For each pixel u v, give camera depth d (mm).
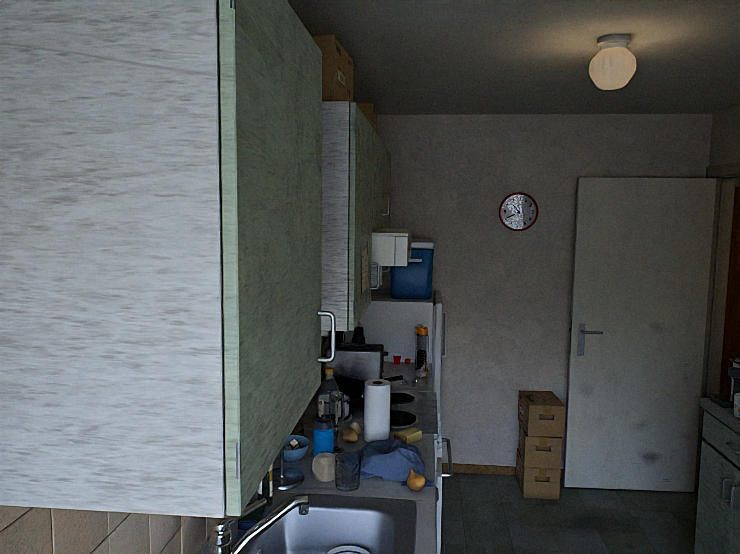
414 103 3450
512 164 3837
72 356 707
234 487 708
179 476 710
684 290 3688
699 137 3716
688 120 3711
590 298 3726
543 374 3961
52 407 716
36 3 666
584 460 3838
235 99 661
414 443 2272
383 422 2253
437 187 3896
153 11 655
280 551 1778
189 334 691
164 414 704
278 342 877
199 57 656
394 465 1974
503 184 3855
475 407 4027
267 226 802
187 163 670
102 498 723
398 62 2490
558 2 1753
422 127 3865
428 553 1549
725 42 2149
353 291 1788
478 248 3913
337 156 1748
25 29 671
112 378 705
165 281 687
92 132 676
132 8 657
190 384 697
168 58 659
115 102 670
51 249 695
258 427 780
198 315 687
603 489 3856
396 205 3933
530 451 3689
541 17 1890
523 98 3258
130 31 660
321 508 1784
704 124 3705
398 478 1950
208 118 662
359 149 1839
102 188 682
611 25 1965
